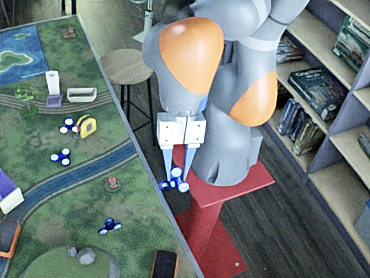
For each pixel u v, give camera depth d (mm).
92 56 1657
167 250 1060
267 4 786
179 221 2142
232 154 1295
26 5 3729
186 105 742
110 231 1077
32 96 1293
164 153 848
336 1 1758
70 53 1657
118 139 1331
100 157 1264
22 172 1174
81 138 1312
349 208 2195
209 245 2055
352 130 2150
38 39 1708
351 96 1859
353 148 2040
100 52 3206
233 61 2911
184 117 781
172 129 803
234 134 1265
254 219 2224
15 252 975
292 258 2059
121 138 1336
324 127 2130
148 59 735
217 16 766
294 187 2431
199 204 1309
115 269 984
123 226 1095
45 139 1286
